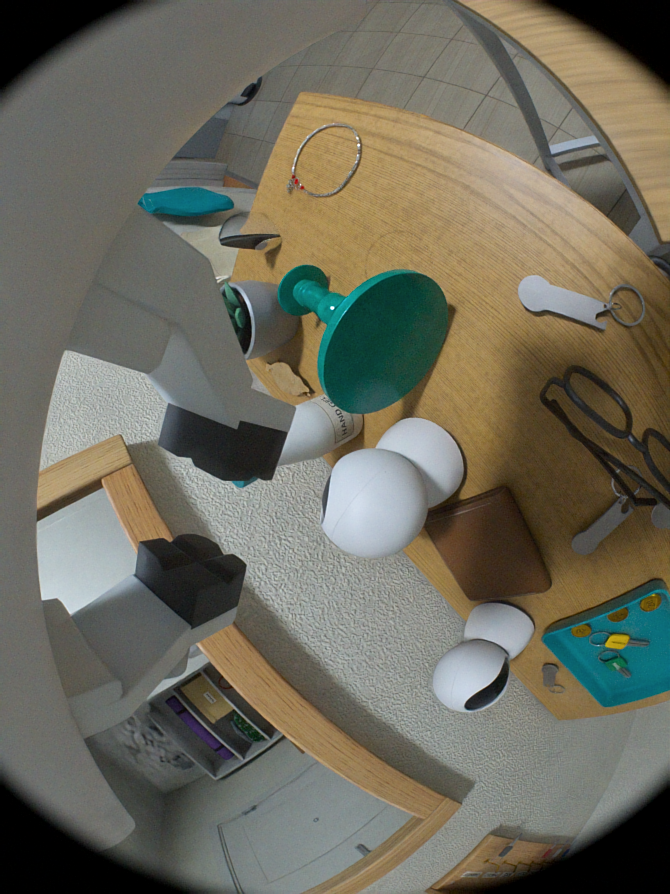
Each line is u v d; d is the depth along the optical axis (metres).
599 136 0.100
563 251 0.128
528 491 0.206
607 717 0.253
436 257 0.188
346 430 0.281
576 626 0.178
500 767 0.187
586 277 0.125
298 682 0.221
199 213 0.601
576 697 0.206
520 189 0.125
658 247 0.124
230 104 1.198
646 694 0.113
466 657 0.204
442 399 0.233
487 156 0.125
